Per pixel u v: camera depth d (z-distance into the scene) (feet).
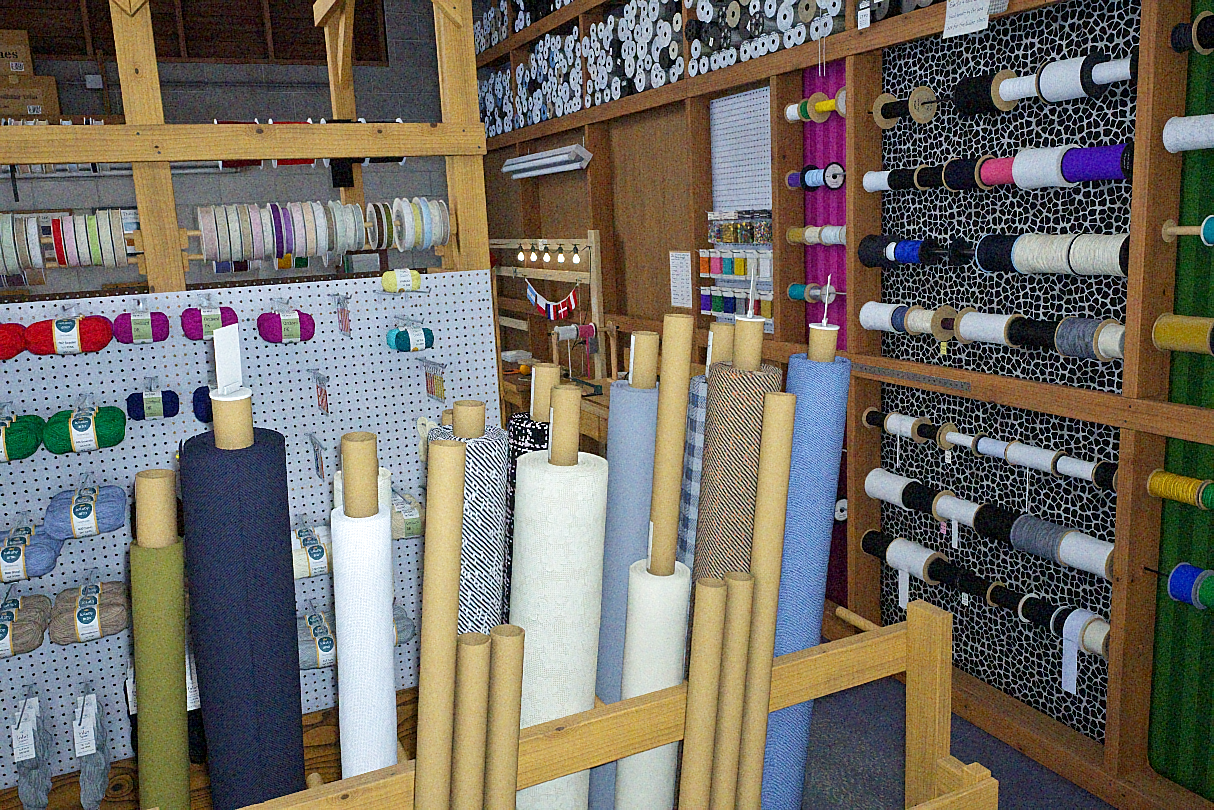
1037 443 10.178
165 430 8.328
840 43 11.558
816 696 6.149
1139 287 8.445
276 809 4.763
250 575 4.492
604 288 18.914
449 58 8.917
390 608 4.945
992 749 10.445
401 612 9.237
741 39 13.658
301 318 7.829
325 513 9.025
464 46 8.960
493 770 4.720
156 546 4.422
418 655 9.631
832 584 13.760
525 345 24.188
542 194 21.917
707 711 5.199
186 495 4.395
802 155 13.159
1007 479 10.616
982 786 5.923
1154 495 8.736
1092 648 9.424
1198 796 8.992
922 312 11.058
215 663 4.590
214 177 23.701
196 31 23.484
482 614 5.155
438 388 8.719
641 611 5.714
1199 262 8.366
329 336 8.803
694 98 14.861
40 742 7.863
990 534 10.433
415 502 8.877
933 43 10.799
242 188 24.006
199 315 7.495
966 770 6.046
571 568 5.355
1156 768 9.373
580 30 18.034
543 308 21.154
